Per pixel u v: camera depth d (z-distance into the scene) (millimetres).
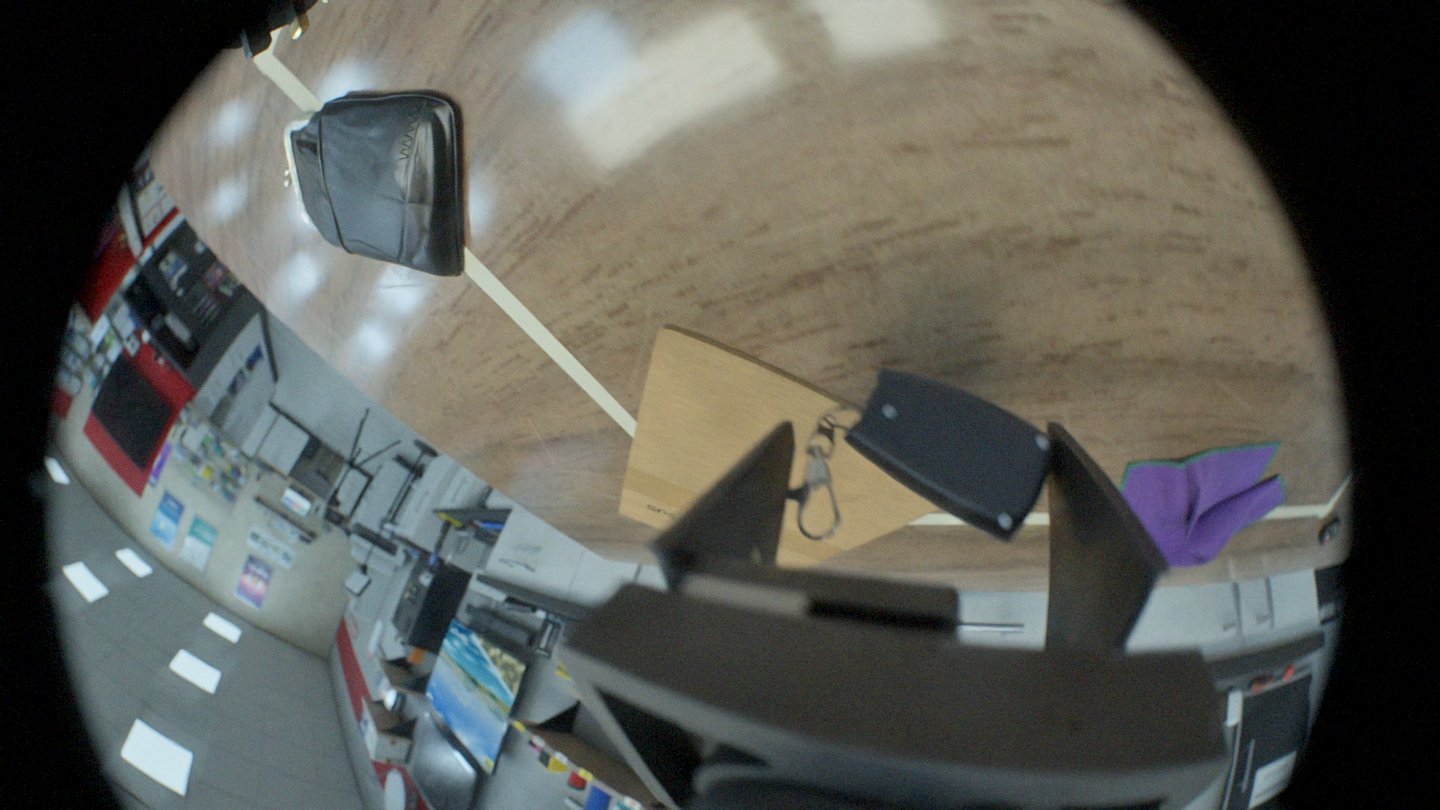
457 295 186
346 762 2179
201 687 1175
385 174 94
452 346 233
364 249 134
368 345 253
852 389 180
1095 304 85
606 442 299
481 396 286
